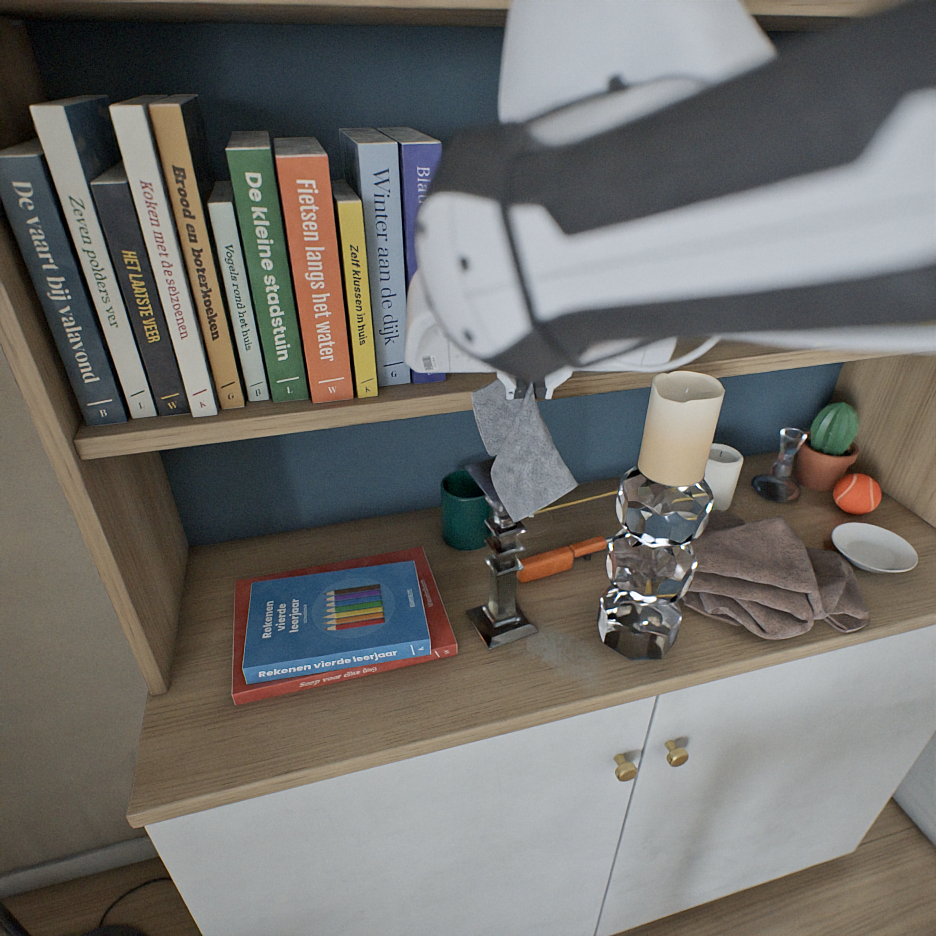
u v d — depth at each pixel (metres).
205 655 0.763
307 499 0.944
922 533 0.962
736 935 1.204
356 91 0.683
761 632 0.774
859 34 0.111
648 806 0.902
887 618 0.815
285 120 0.680
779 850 1.142
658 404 0.602
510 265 0.204
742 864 1.129
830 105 0.116
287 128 0.684
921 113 0.107
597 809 0.864
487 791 0.761
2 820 1.155
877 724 0.965
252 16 0.532
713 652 0.768
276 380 0.592
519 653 0.766
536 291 0.207
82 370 0.536
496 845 0.840
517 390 0.511
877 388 1.034
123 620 0.647
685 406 0.584
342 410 0.599
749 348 0.721
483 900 0.919
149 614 0.690
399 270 0.578
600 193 0.168
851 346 0.209
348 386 0.602
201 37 0.624
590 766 0.796
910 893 1.265
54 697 1.036
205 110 0.656
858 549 0.918
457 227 0.222
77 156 0.462
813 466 1.035
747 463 1.130
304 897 0.777
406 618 0.750
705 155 0.140
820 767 0.994
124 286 0.513
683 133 0.142
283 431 0.594
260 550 0.927
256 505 0.925
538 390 0.512
